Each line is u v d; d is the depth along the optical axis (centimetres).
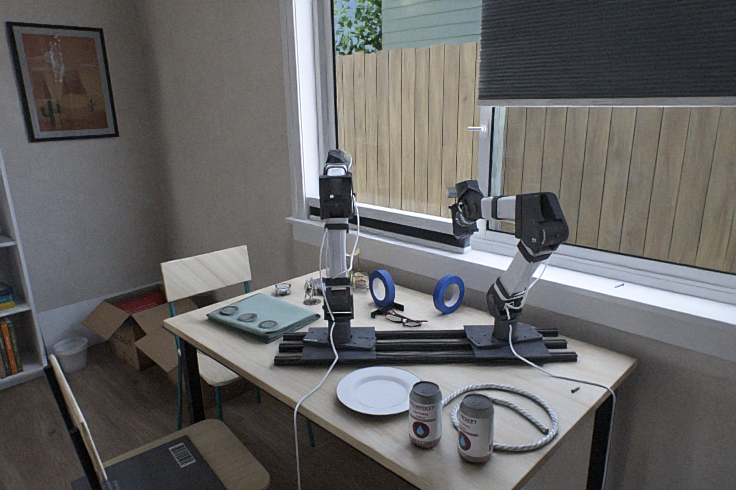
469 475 96.8
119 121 312.4
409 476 98.3
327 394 124.1
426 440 103.2
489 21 157.8
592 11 136.8
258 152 251.6
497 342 140.4
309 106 225.2
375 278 174.6
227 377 191.0
